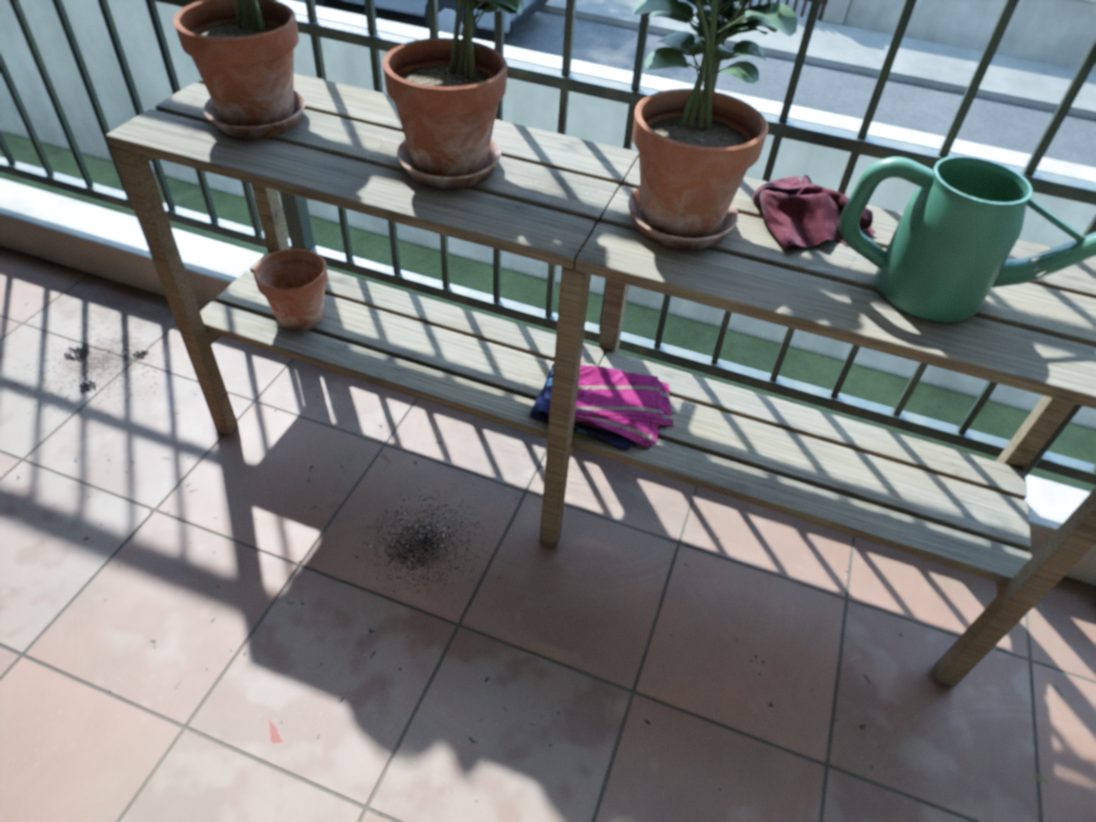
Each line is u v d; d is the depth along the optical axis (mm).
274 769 1110
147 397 1594
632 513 1457
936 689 1248
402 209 1003
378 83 1292
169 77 1441
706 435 1249
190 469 1472
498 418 1256
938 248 842
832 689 1238
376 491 1460
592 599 1327
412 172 1032
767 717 1201
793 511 1157
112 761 1106
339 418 1582
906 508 1168
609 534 1421
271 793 1088
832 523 1145
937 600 1362
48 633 1232
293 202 1524
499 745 1150
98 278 1850
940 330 890
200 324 1355
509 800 1098
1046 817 1122
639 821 1089
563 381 1098
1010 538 1140
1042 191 1036
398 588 1321
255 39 1003
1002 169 858
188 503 1418
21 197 1873
